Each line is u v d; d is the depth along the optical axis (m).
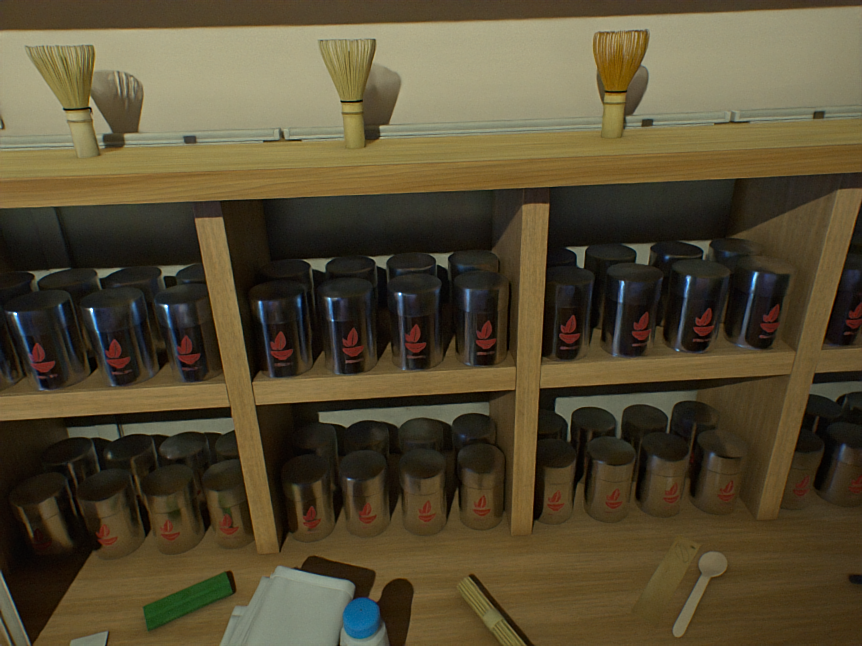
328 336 0.737
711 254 0.839
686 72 0.774
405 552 0.850
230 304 0.699
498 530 0.883
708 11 0.747
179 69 0.734
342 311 0.714
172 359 0.738
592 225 0.909
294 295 0.717
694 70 0.774
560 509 0.879
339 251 0.900
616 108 0.690
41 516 0.820
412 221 0.888
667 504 0.887
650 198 0.898
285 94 0.753
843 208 0.701
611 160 0.609
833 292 0.745
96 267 0.886
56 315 0.713
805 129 0.717
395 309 0.731
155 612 0.760
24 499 0.817
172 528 0.840
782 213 0.792
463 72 0.756
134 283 0.769
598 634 0.729
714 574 0.797
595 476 0.871
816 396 0.989
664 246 0.838
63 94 0.643
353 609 0.639
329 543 0.869
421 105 0.769
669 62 0.768
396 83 0.756
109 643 0.738
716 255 0.829
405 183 0.605
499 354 0.762
